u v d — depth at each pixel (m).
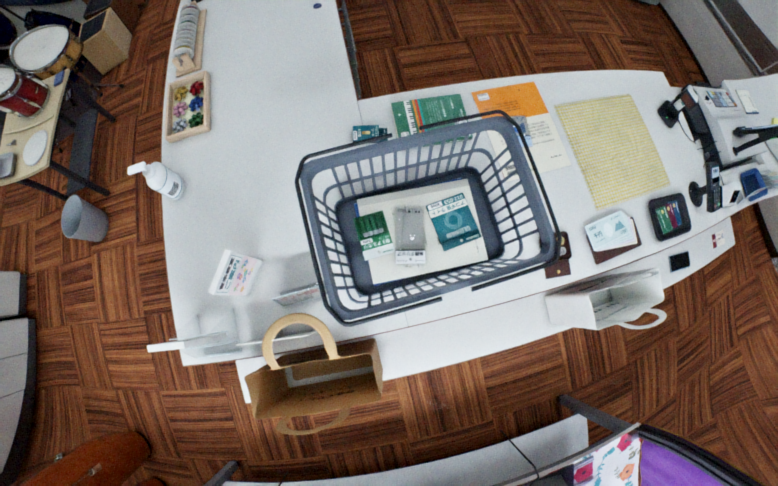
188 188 0.959
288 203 0.955
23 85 1.121
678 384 1.670
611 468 0.938
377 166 0.983
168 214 0.941
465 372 1.710
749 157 1.074
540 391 1.689
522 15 2.210
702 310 1.779
